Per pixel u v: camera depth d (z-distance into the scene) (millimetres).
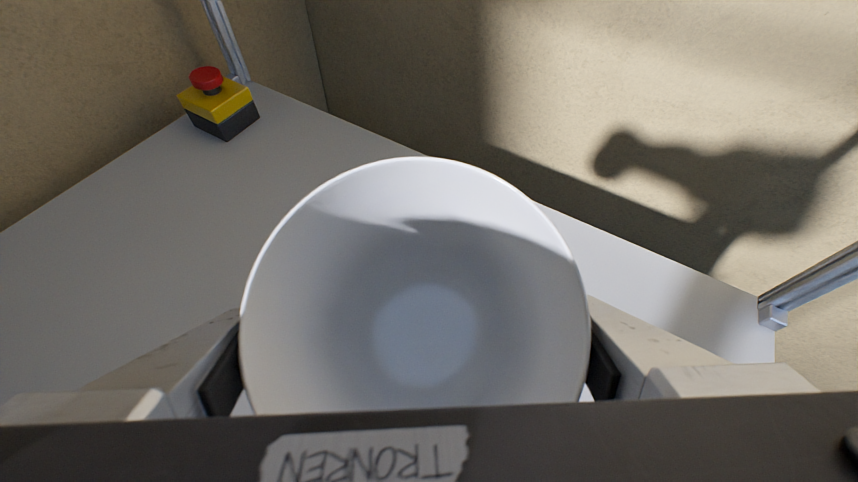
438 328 167
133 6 499
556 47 570
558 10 533
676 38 487
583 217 787
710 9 450
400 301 171
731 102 507
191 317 385
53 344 364
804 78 452
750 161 548
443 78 714
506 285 143
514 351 139
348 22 731
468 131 777
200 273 415
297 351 108
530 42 584
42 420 56
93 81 496
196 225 451
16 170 466
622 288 427
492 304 161
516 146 742
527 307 124
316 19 766
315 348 122
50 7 430
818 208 547
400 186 108
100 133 530
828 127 474
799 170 525
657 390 60
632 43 516
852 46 413
